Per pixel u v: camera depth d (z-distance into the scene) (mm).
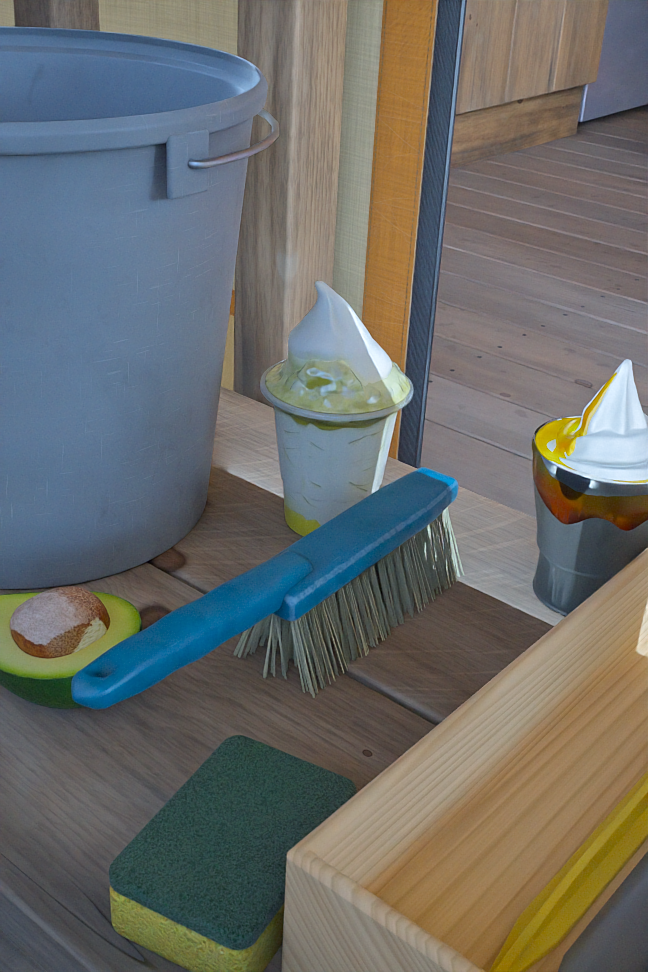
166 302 594
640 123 2853
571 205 2165
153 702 575
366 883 449
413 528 630
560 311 1665
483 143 2416
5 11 1092
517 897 469
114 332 580
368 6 821
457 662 615
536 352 1526
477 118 2366
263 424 851
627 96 2822
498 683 490
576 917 457
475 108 2288
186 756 543
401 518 625
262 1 773
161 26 959
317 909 403
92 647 547
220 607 527
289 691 587
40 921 458
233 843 455
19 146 503
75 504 627
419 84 813
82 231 542
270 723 565
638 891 459
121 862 444
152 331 596
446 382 1426
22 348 565
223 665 603
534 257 1880
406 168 846
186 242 586
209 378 663
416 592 650
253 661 607
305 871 399
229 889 435
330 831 413
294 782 486
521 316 1640
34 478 610
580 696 572
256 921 423
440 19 809
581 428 622
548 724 549
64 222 535
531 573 693
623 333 1601
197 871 442
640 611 599
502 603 665
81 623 546
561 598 652
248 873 442
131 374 601
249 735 557
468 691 594
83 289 558
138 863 444
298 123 796
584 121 2842
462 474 1220
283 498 758
